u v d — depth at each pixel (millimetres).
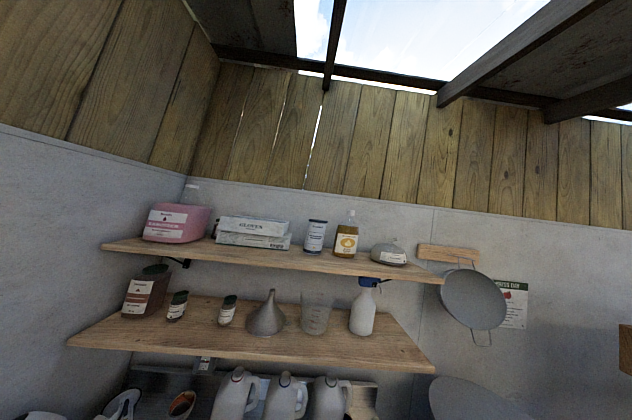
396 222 765
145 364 645
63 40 329
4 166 294
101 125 413
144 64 477
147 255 618
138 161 518
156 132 555
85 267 440
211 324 532
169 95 572
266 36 697
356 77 843
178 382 613
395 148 808
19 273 335
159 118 555
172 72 565
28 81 301
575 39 567
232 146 764
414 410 681
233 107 783
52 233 368
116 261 514
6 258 316
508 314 742
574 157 861
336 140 795
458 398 543
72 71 349
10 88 285
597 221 828
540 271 779
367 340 543
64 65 337
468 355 718
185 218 531
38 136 321
